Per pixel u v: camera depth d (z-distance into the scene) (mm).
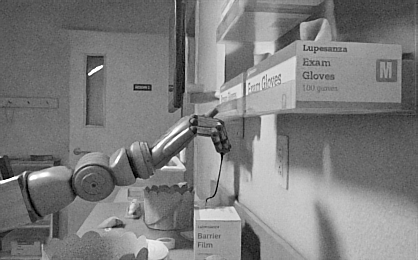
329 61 455
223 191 1567
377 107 463
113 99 3624
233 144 1482
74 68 3581
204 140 2313
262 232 1009
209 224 1015
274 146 985
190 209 1399
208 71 2182
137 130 3652
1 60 3634
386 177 515
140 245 826
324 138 701
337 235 649
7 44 3640
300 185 811
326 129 694
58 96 3698
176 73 1121
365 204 565
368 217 557
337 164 652
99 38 3608
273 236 928
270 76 547
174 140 664
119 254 852
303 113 588
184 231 1355
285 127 905
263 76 581
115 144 3628
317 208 728
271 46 1023
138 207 1635
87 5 3728
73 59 3580
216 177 1864
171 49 1278
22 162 3425
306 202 779
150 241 1025
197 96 1281
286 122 899
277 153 942
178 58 1121
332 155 670
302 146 802
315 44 453
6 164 660
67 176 659
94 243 853
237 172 1407
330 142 678
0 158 657
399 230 485
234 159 1460
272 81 537
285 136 888
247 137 1265
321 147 713
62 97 3702
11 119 3616
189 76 3758
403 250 476
